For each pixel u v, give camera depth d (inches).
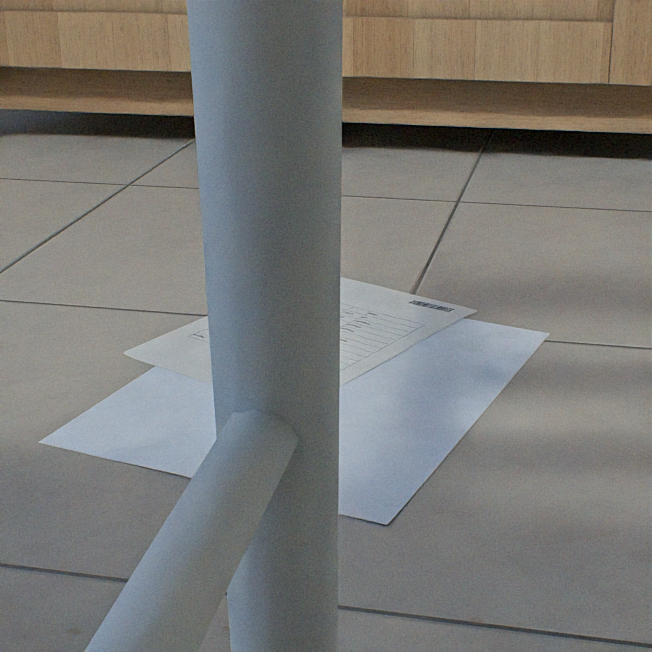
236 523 8.34
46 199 45.78
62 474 25.68
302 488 10.14
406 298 35.30
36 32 51.32
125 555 22.72
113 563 22.47
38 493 24.94
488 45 47.32
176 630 7.15
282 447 9.51
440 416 28.03
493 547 22.84
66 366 31.03
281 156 8.72
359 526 23.60
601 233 41.06
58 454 26.53
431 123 50.56
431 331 32.77
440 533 23.33
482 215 43.20
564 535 23.21
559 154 51.50
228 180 8.85
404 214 43.42
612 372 30.31
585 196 45.36
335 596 11.10
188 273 37.68
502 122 49.88
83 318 34.18
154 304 35.16
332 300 9.61
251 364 9.54
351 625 20.61
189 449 26.58
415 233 41.29
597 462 25.92
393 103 50.61
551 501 24.41
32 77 53.82
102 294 35.99
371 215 43.35
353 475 25.46
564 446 26.63
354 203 44.82
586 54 46.62
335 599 11.11
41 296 35.89
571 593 21.42
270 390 9.63
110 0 50.39
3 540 23.26
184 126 57.44
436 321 33.43
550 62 47.03
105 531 23.53
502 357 31.21
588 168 49.24
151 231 41.83
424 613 20.91
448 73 48.07
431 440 26.91
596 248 39.55
